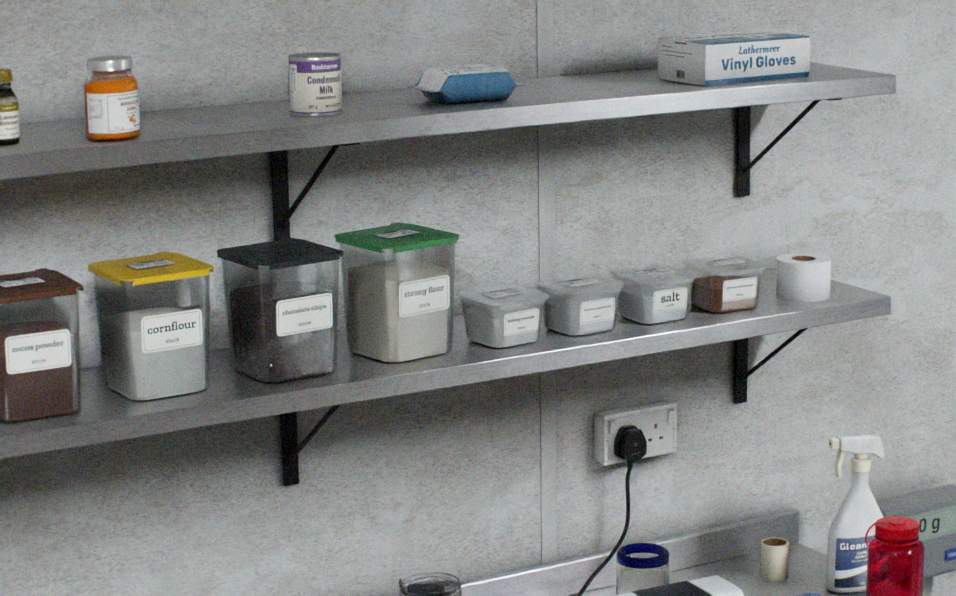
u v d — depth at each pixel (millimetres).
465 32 3196
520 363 3018
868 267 3698
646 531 3550
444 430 3307
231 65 3009
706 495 3603
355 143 2852
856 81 3243
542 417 3395
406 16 3139
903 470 3833
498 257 3300
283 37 3042
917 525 3155
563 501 3450
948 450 3884
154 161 2675
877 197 3679
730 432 3604
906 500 3758
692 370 3537
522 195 3301
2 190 2865
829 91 3219
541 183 3313
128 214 2969
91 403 2786
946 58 3706
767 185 3547
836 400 3716
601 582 3489
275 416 3150
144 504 3064
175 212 3006
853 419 3745
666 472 3549
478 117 2909
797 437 3685
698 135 3454
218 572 3147
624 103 3028
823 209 3620
